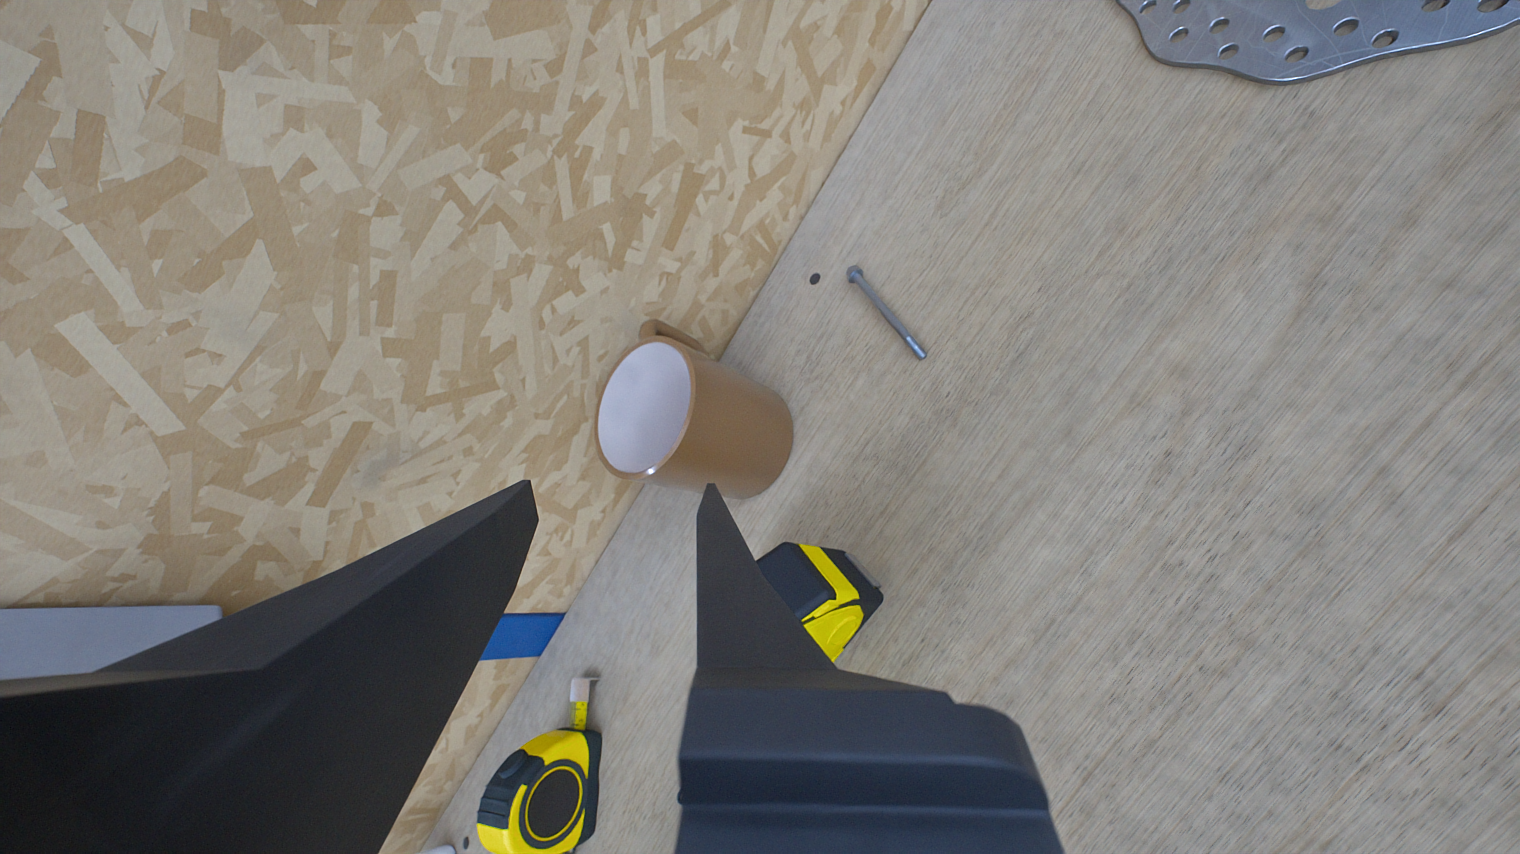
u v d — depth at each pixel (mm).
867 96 417
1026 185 334
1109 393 286
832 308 393
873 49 402
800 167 412
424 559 93
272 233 266
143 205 241
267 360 287
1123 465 276
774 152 394
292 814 77
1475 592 211
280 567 338
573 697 440
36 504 268
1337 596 228
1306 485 239
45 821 55
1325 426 240
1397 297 238
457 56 273
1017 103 348
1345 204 253
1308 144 265
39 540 275
